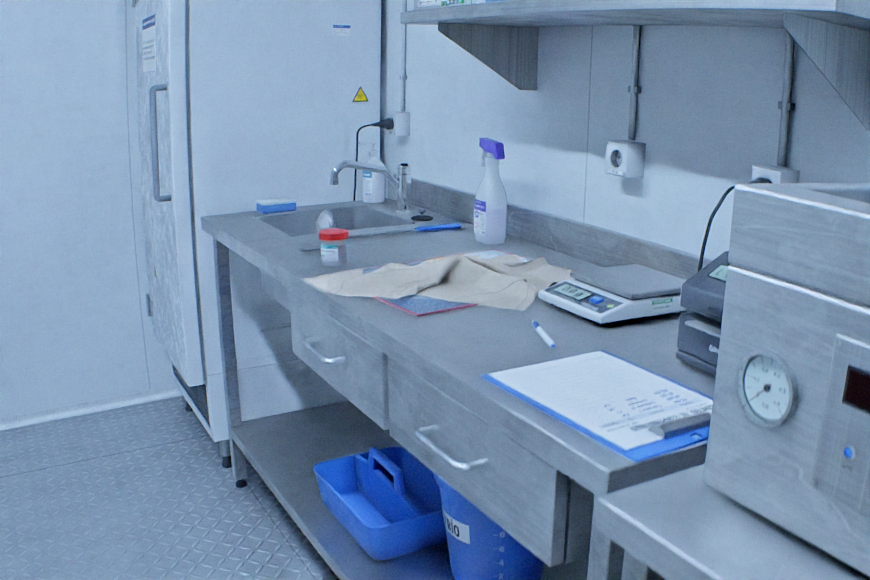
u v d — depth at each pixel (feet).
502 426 3.800
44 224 9.850
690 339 4.249
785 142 4.766
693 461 3.451
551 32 6.463
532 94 6.840
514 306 5.211
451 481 4.367
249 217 8.046
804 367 2.527
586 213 6.552
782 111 4.708
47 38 9.054
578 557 3.773
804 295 2.476
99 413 10.889
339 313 5.241
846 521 2.479
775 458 2.693
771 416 2.674
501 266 5.647
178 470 9.464
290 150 8.671
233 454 8.979
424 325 4.829
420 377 4.427
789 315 2.541
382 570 6.510
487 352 4.422
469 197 7.725
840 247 2.328
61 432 10.270
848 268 2.318
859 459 2.388
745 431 2.788
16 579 7.179
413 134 8.707
